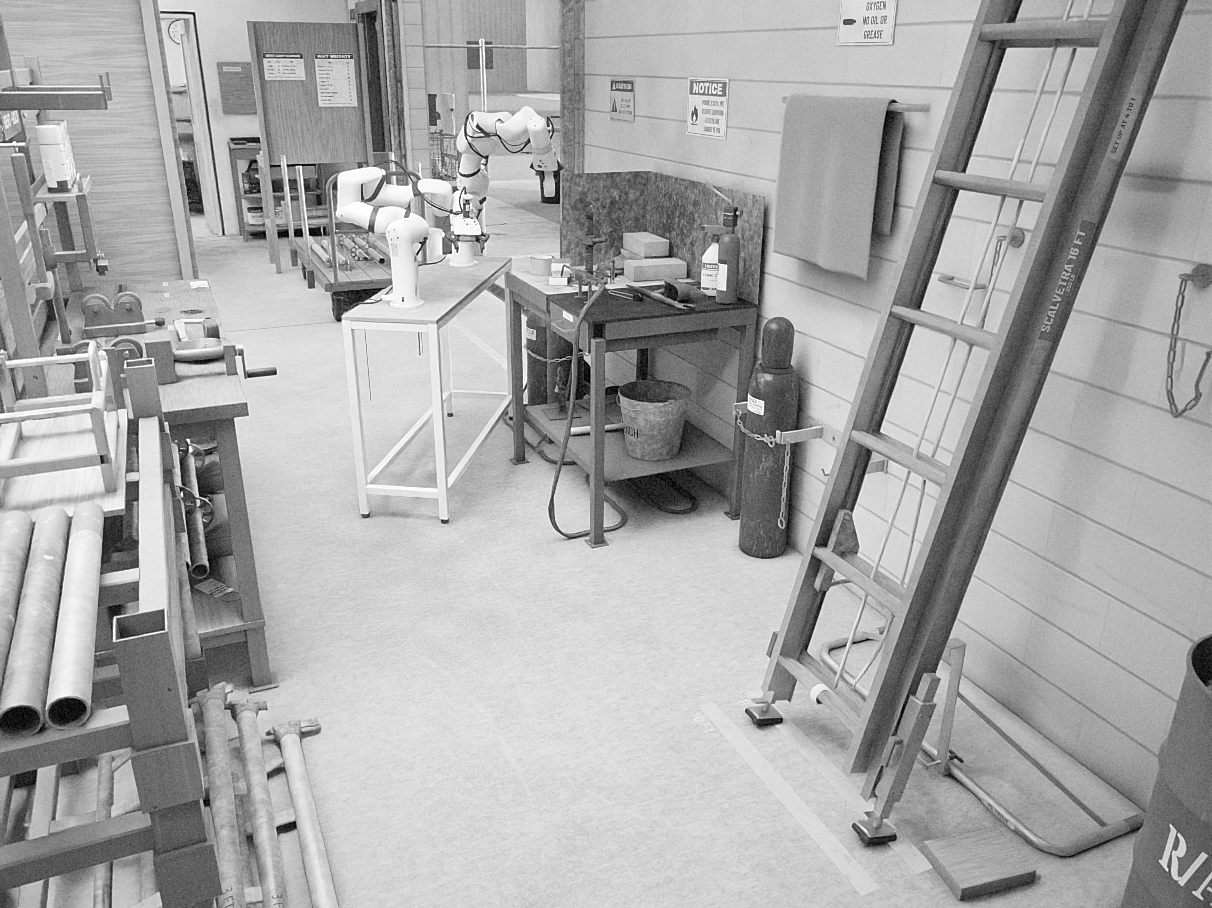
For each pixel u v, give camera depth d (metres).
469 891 2.083
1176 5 1.780
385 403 5.029
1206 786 1.675
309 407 4.961
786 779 2.417
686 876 2.127
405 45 7.791
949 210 2.236
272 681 2.768
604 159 4.571
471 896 2.071
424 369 5.587
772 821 2.283
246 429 4.660
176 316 3.218
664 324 3.364
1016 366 1.956
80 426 2.103
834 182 2.880
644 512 3.841
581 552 3.524
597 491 3.492
